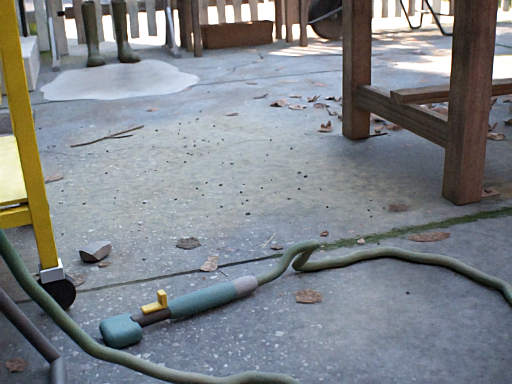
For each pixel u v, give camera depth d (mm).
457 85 1298
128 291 1090
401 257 1142
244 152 1824
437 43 3733
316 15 3920
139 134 2073
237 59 3463
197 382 810
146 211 1435
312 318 980
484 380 807
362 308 999
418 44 3719
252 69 3135
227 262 1176
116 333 915
